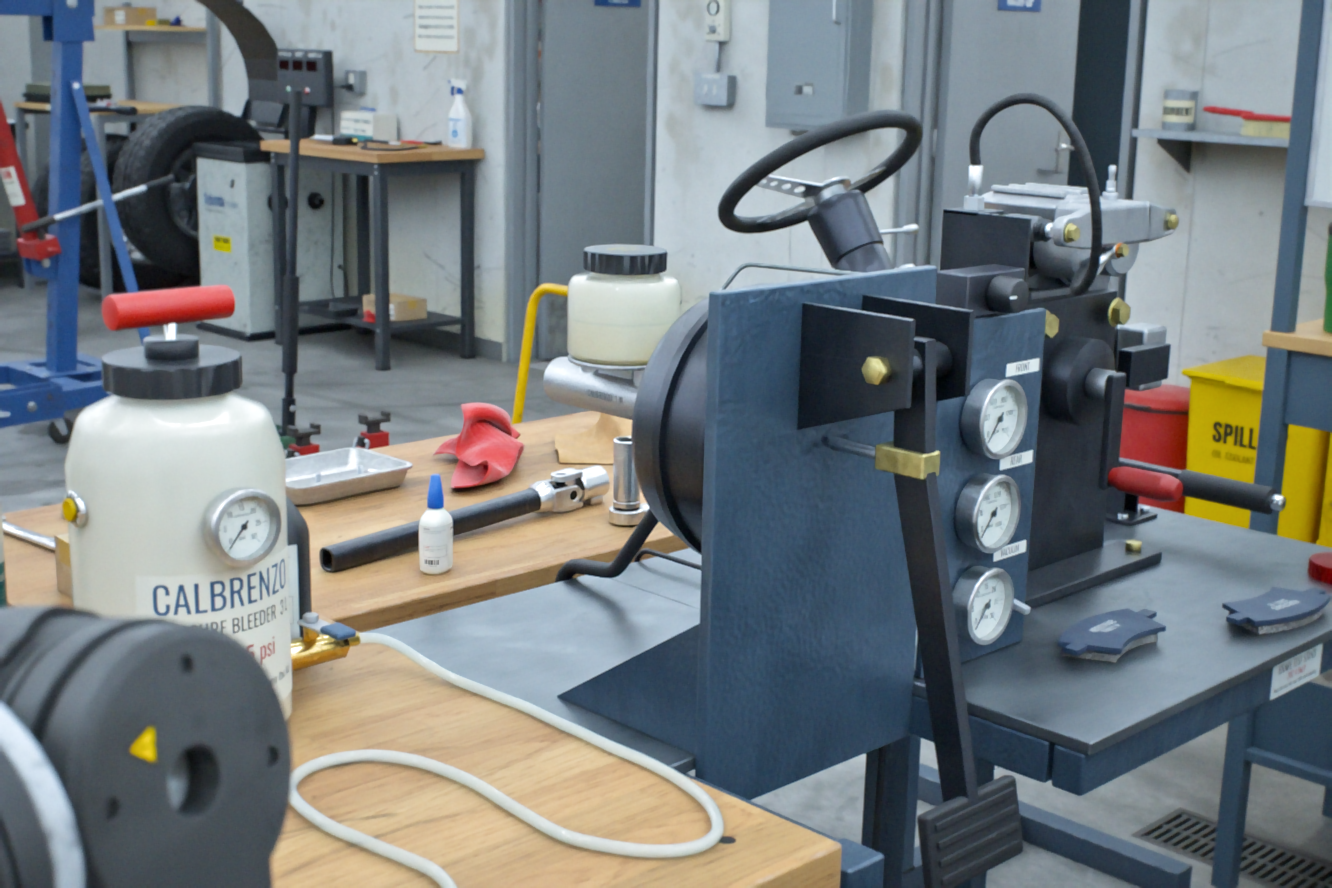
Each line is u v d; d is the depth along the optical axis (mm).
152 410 1191
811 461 1389
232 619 1212
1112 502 2081
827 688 1457
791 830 1136
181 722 522
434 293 7872
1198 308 5181
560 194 7508
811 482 1394
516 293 7497
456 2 7462
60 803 479
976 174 1598
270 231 7926
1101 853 3038
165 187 8110
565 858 1091
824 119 5947
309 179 8018
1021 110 6222
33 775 476
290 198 5353
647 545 1957
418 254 7916
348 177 8224
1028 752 1463
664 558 1853
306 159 7515
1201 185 5115
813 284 1352
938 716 1351
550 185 7460
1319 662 1711
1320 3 2648
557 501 2030
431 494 1805
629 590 1779
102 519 1185
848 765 3474
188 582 1191
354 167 7267
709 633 1343
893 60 5853
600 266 1512
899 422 1337
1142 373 1892
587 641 1628
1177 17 5091
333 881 1054
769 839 1123
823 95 5933
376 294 7276
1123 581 1843
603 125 7605
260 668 553
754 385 1326
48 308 6172
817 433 1388
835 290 1372
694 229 6639
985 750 1496
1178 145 5067
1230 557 1937
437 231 7790
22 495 5300
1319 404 2749
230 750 539
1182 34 5088
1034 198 1767
